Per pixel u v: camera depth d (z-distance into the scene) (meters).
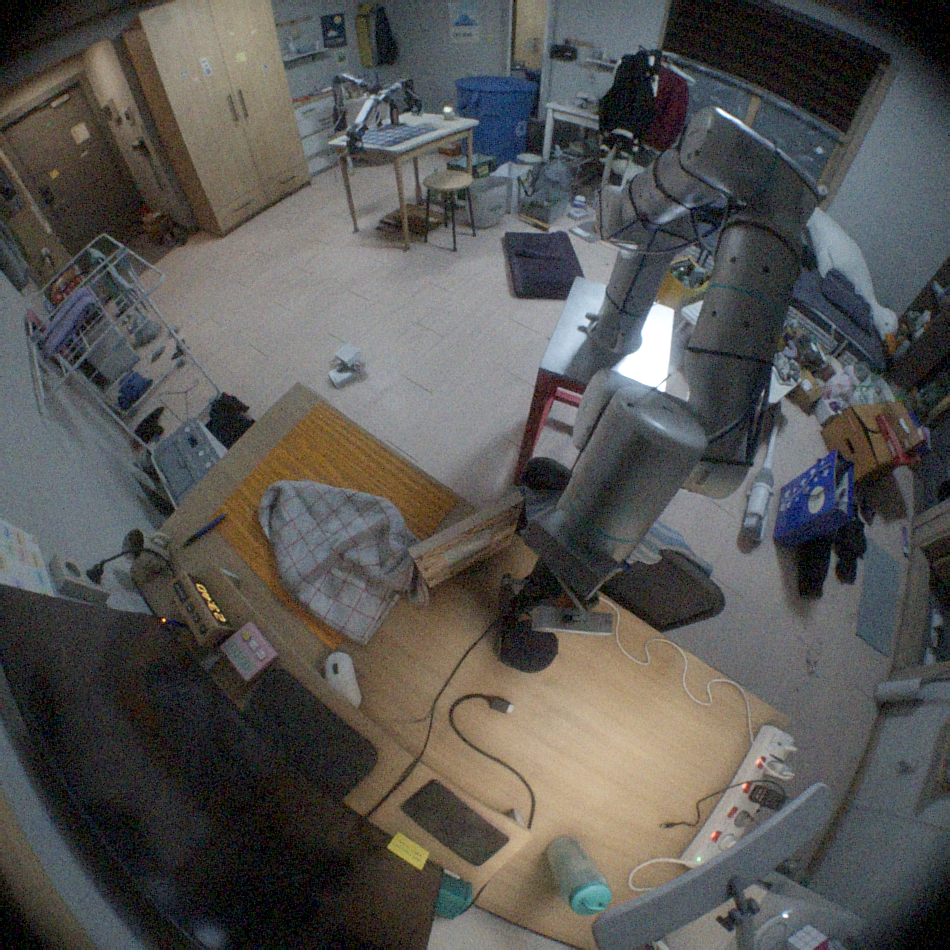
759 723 0.570
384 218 2.459
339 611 0.681
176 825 0.179
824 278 1.950
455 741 0.596
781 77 1.204
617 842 0.495
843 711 1.089
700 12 1.137
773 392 1.489
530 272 2.067
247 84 1.686
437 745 0.592
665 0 1.199
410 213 2.479
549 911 0.433
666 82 1.587
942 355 1.430
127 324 2.185
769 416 1.755
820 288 1.944
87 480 0.857
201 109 1.583
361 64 2.593
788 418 1.753
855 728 1.036
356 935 0.173
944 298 1.243
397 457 0.826
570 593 0.382
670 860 0.445
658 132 1.958
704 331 0.375
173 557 0.730
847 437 1.508
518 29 1.962
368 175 2.916
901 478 1.589
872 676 1.131
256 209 2.629
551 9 1.671
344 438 0.848
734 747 0.555
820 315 1.815
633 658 0.646
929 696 0.777
